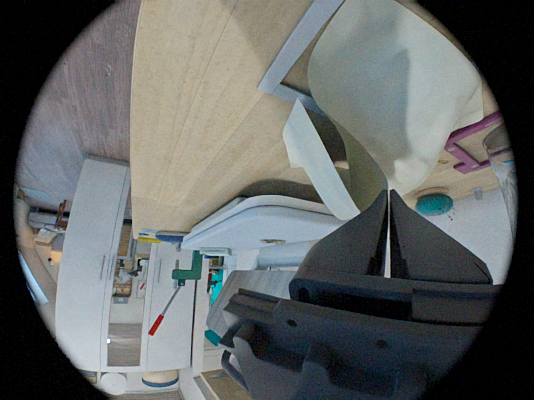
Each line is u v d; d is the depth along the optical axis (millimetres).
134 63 152
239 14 121
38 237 3964
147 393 2083
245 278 734
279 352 55
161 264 2073
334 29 128
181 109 204
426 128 167
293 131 145
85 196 1870
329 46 140
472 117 193
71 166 2245
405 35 125
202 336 2061
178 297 2071
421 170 191
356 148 149
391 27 122
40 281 3615
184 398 2071
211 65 158
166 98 190
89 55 986
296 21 125
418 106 159
